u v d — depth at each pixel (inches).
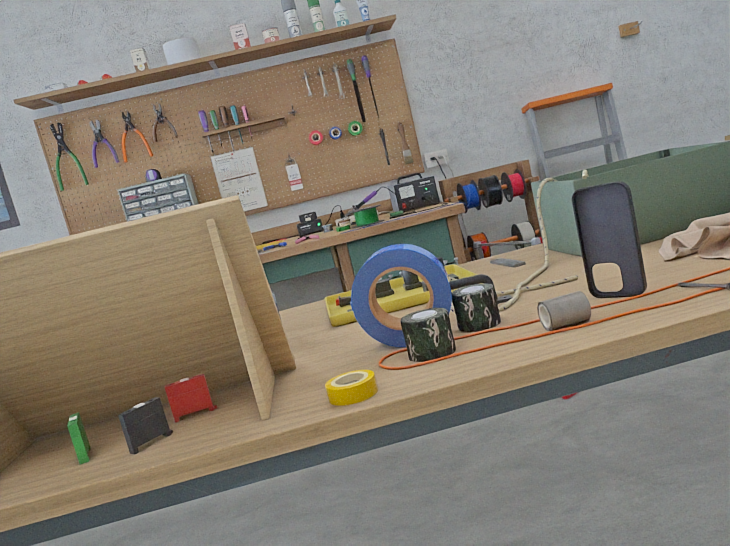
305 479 94.74
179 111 116.94
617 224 31.06
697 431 81.20
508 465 84.26
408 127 122.12
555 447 86.01
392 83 120.73
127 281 26.58
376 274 31.54
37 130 114.41
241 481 26.34
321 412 25.68
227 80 117.23
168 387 28.71
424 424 26.94
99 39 114.68
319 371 31.54
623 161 50.08
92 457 27.00
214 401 30.80
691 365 101.75
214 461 24.49
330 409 25.77
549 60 124.53
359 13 119.30
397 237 103.55
